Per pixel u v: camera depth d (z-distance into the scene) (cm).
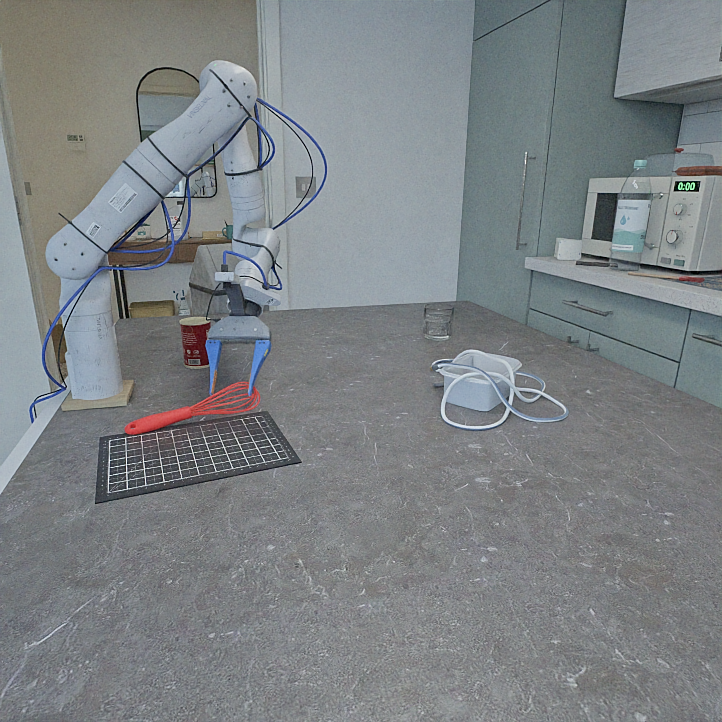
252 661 47.5
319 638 50.1
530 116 183.2
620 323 150.7
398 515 69.5
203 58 356.4
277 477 78.5
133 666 46.8
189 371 124.1
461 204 239.6
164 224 382.1
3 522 67.0
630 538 64.9
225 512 69.8
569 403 106.9
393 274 240.9
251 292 102.8
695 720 42.1
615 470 81.0
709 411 103.3
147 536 64.7
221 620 52.1
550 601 54.8
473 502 72.5
